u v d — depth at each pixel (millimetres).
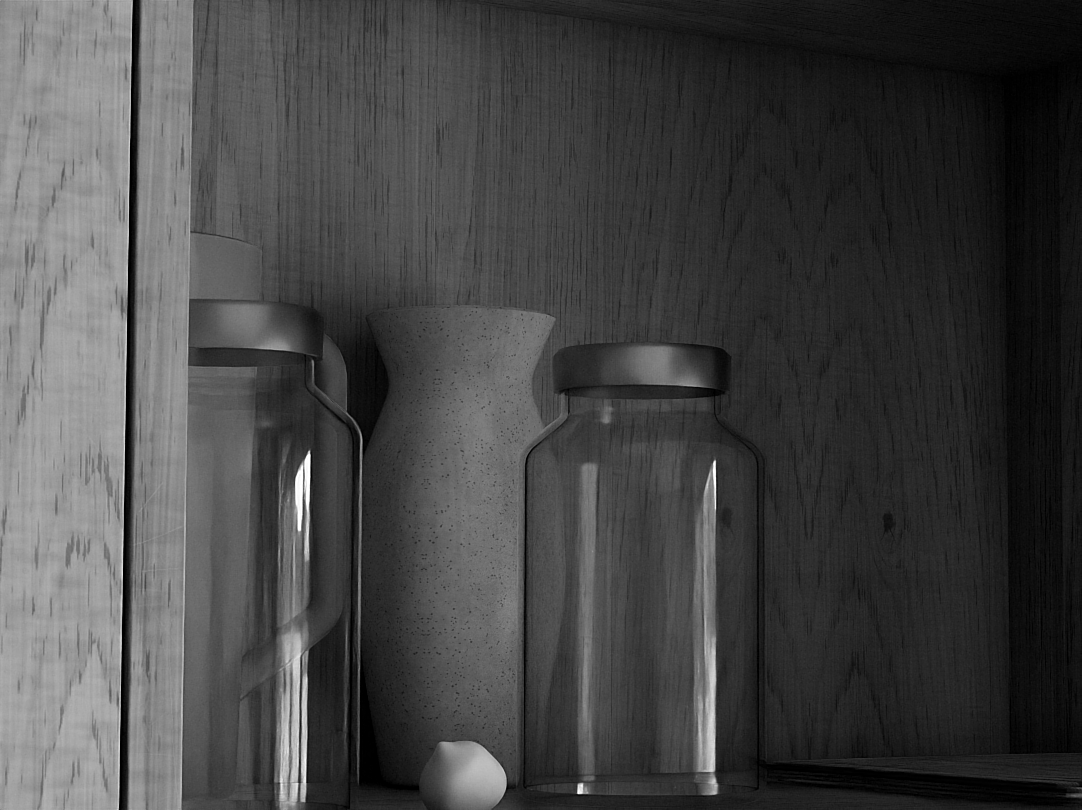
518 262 1265
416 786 1143
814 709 1337
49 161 815
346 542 1209
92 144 822
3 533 800
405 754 1143
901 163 1388
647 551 1292
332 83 1220
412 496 1138
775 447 1335
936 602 1381
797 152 1354
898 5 1260
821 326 1354
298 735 1191
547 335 1178
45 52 816
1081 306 1370
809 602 1340
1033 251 1402
